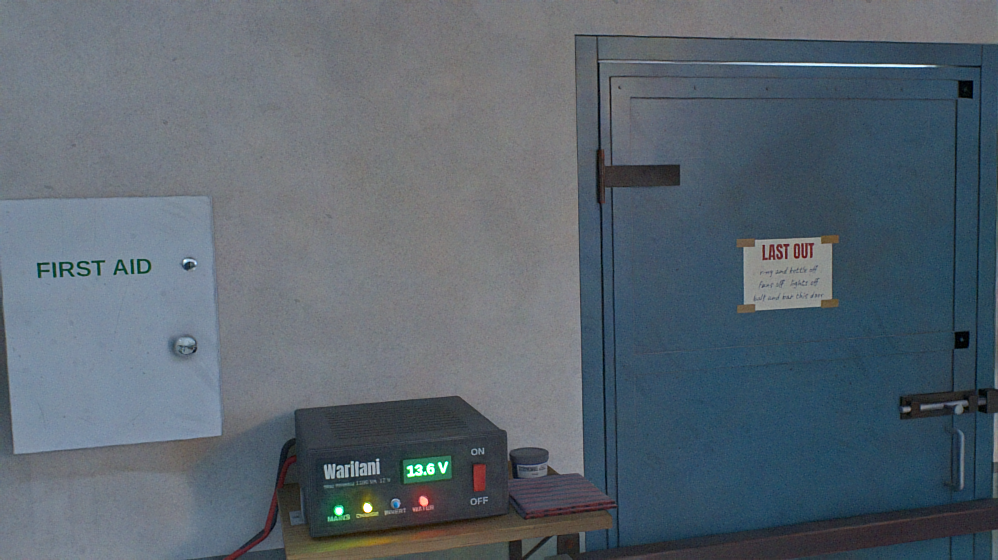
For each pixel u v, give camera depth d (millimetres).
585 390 1778
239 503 1617
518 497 1475
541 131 1715
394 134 1642
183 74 1541
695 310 1828
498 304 1717
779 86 1837
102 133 1515
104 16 1503
